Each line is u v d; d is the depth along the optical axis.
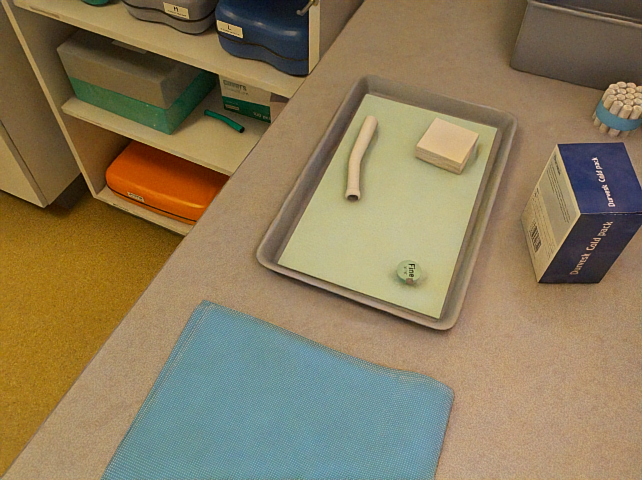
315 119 0.641
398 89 0.654
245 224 0.554
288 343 0.476
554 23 0.633
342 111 0.623
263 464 0.421
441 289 0.511
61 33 1.301
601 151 0.474
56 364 1.422
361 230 0.547
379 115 0.641
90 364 0.469
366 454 0.424
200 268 0.524
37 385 1.390
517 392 0.460
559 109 0.656
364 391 0.453
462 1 0.779
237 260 0.530
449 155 0.581
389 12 0.762
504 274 0.525
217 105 1.389
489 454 0.432
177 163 1.595
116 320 1.494
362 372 0.463
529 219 0.539
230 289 0.512
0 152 1.451
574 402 0.456
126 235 1.653
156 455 0.423
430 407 0.434
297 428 0.437
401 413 0.434
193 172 1.573
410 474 0.410
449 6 0.772
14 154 1.436
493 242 0.546
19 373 1.407
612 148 0.476
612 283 0.521
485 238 0.549
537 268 0.519
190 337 0.478
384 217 0.557
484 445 0.436
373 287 0.511
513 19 0.757
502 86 0.678
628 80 0.653
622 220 0.445
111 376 0.463
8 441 1.313
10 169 1.502
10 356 1.433
